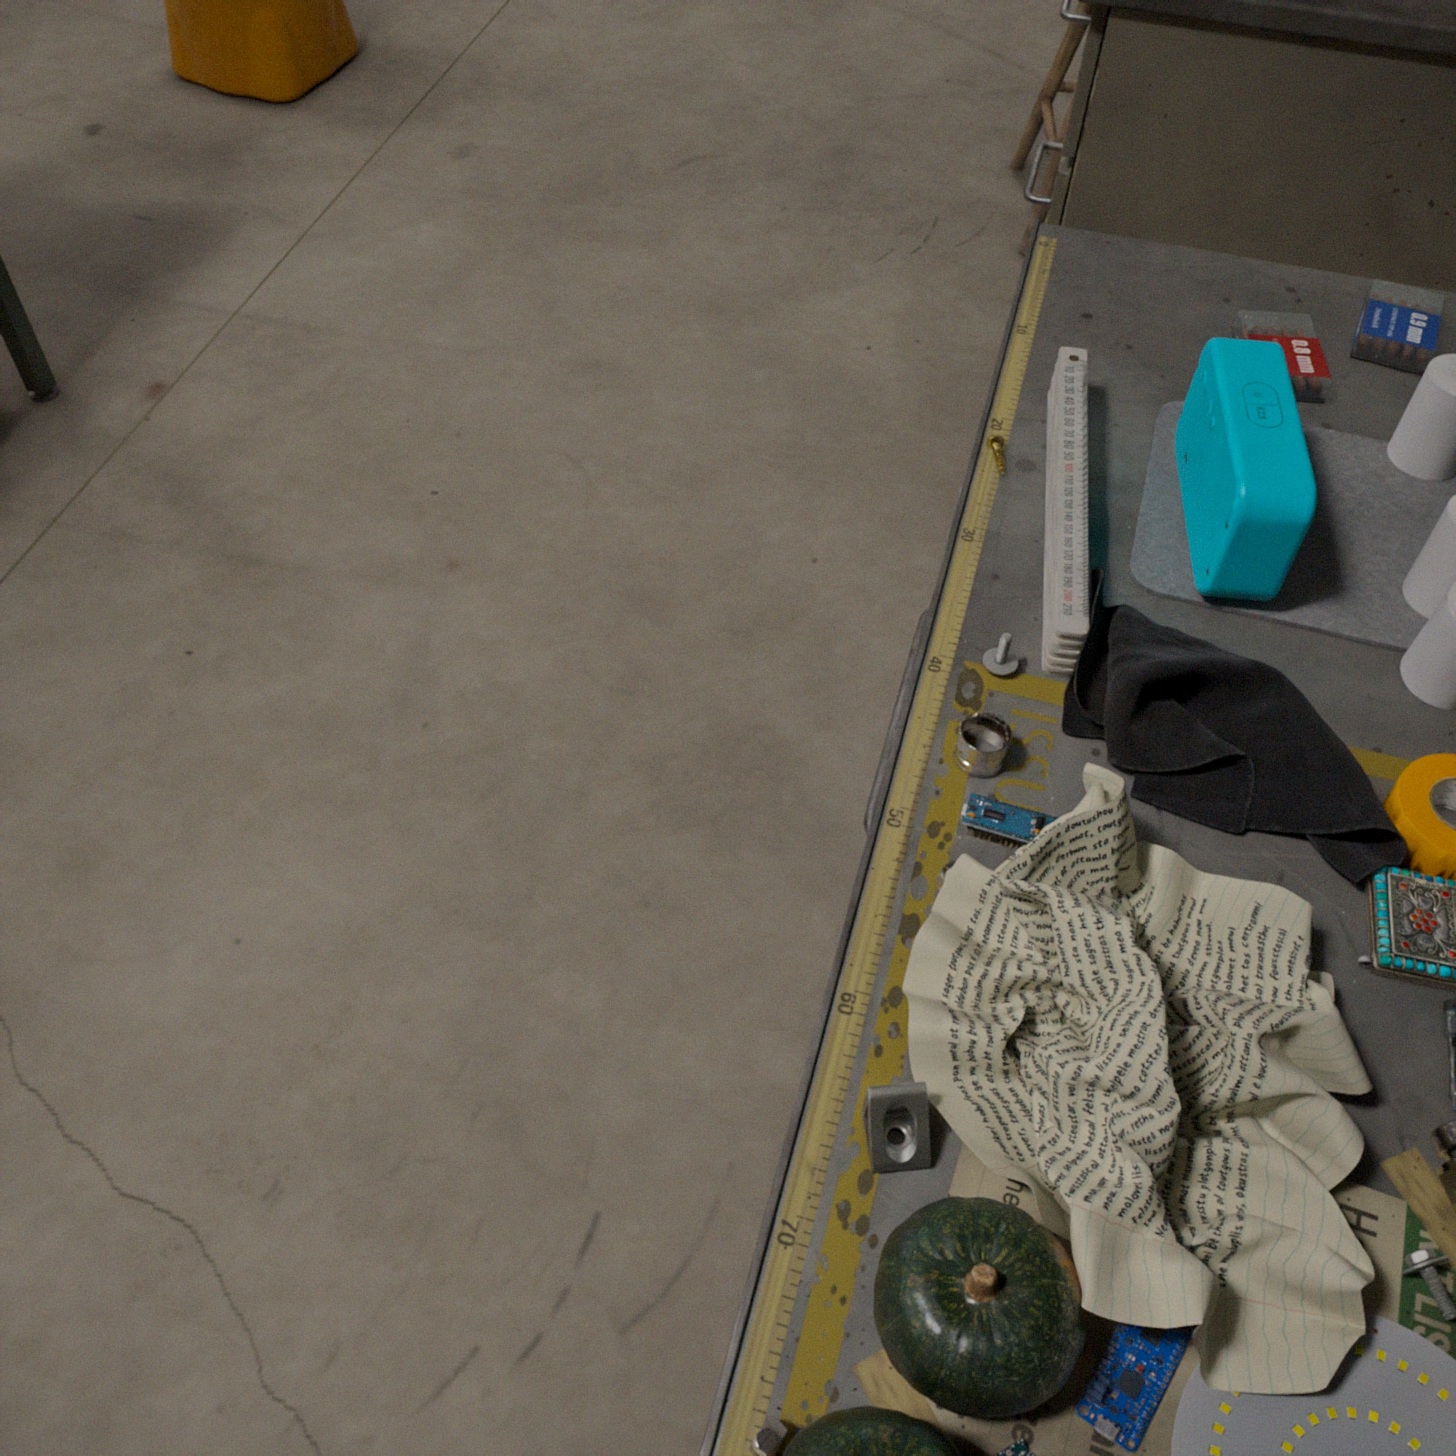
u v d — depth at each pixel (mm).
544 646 1941
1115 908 579
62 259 2505
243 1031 1565
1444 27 1524
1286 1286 498
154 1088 1520
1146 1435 481
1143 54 1646
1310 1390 478
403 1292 1391
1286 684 669
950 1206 487
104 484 2132
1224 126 1682
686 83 2962
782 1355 495
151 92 2891
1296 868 631
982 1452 476
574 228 2603
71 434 2203
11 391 2268
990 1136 536
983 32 3139
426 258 2531
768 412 2274
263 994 1594
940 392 2316
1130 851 597
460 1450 1302
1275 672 671
